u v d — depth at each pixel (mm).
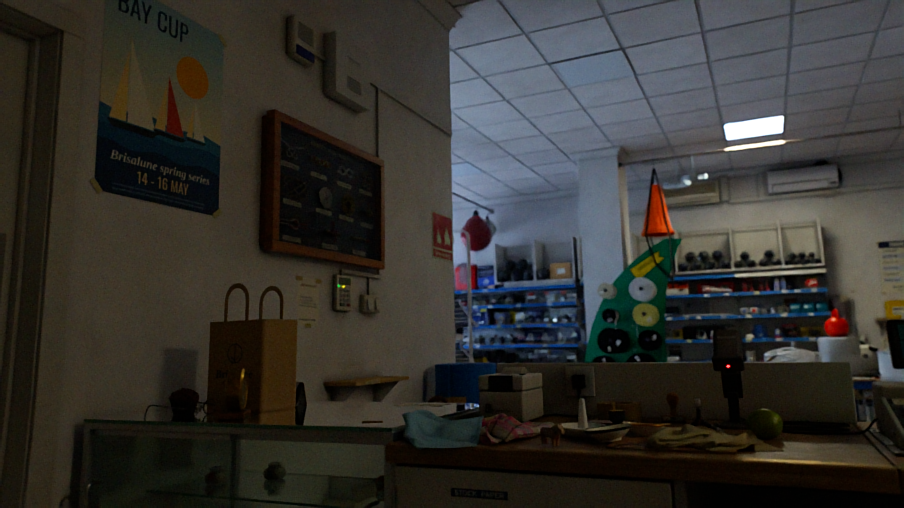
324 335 3013
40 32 1976
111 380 2032
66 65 1972
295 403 2073
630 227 9394
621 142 7530
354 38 3467
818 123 7058
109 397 2021
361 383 2950
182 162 2349
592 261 7669
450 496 1385
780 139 7589
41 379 1826
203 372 2360
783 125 7066
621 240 7568
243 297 2568
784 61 5464
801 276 8405
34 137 1956
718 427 1486
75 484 1904
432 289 4037
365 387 3283
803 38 5056
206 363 2376
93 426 1883
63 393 1893
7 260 1891
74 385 1924
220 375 2071
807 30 4928
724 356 1573
